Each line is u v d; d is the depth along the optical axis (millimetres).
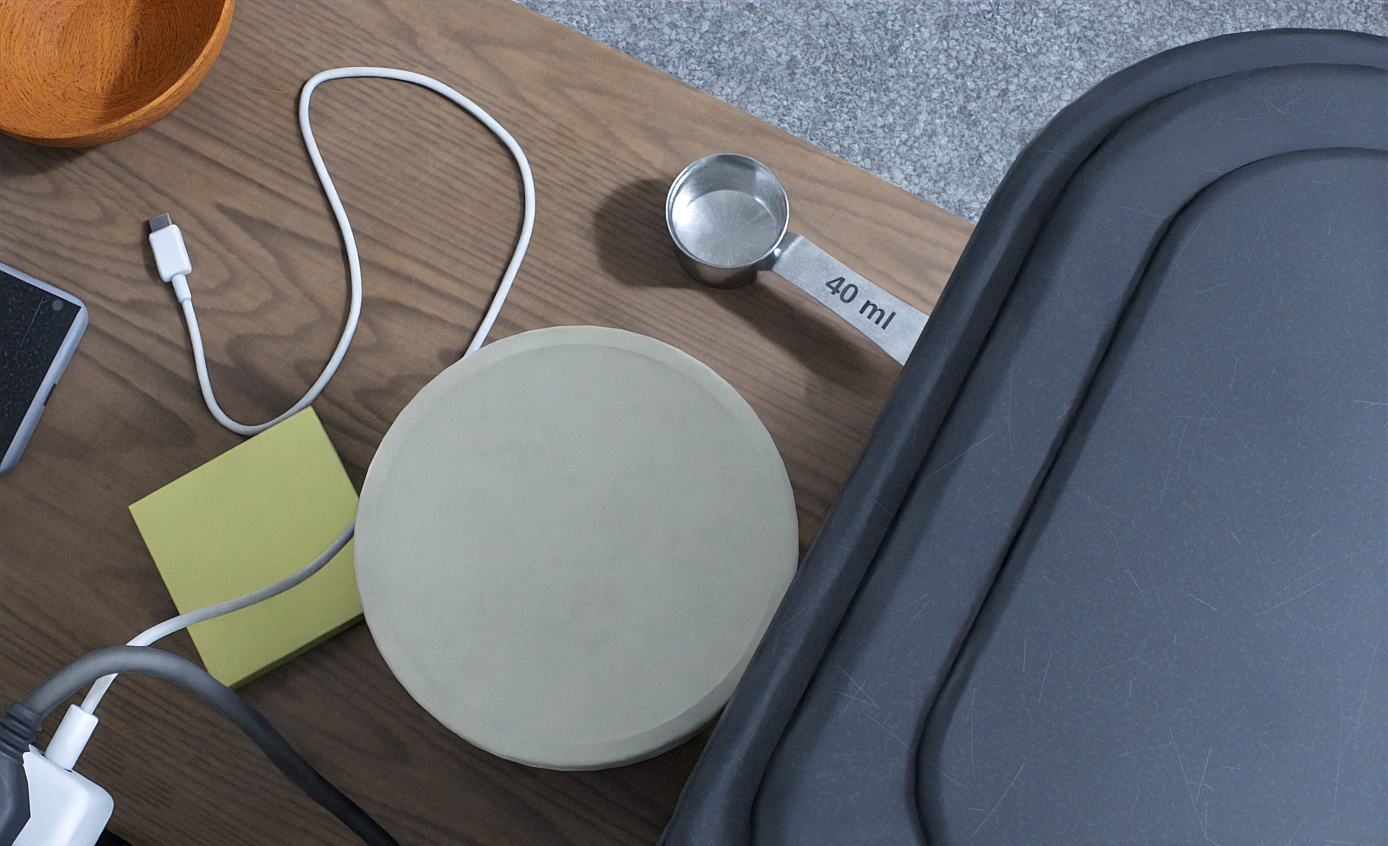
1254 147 393
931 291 727
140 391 716
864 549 381
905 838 359
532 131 742
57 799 487
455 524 568
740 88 1634
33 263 728
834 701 366
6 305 714
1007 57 1644
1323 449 373
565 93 746
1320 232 384
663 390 578
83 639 693
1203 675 363
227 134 741
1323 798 357
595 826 679
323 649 693
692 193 726
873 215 735
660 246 731
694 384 578
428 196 735
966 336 392
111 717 687
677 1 1654
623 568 565
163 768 682
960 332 392
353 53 750
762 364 720
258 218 733
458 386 577
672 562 565
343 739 686
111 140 697
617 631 560
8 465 701
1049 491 372
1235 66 407
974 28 1650
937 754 359
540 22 753
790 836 359
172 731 686
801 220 734
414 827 678
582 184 737
